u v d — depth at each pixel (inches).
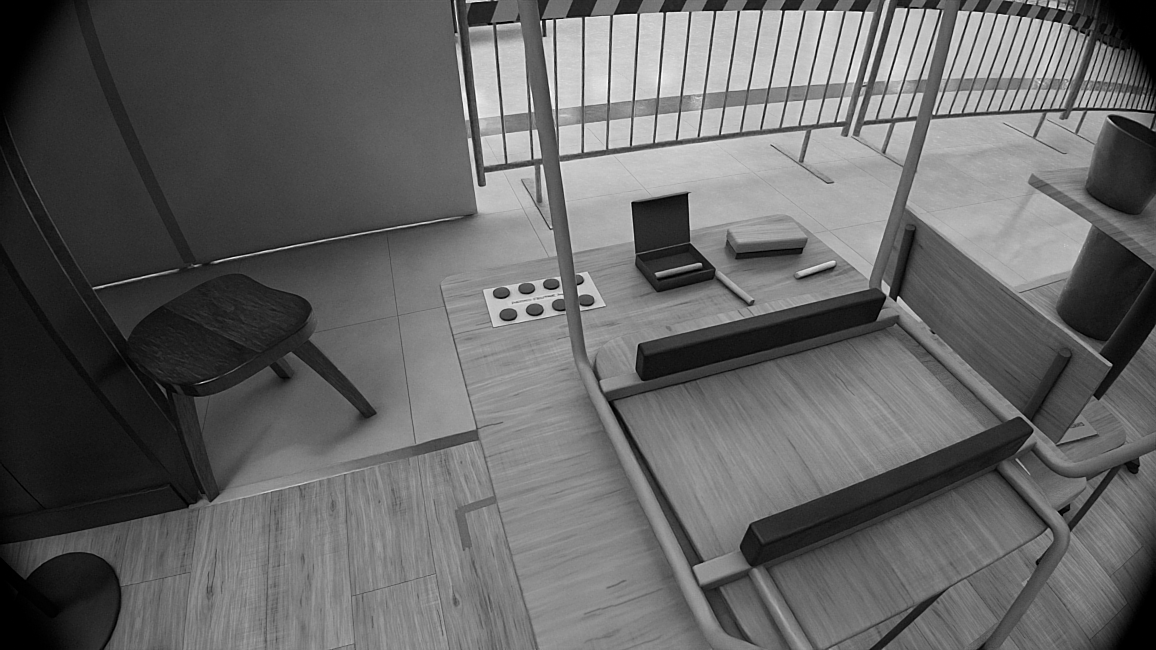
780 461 20.96
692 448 21.45
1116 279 63.07
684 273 31.04
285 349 45.68
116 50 60.13
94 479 45.18
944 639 41.48
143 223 75.35
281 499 52.04
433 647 42.06
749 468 20.73
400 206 88.11
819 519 16.38
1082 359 23.31
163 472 47.27
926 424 22.22
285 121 73.84
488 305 28.89
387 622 43.47
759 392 23.68
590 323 27.84
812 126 104.98
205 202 76.91
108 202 71.51
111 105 63.94
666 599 17.42
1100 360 22.34
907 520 18.88
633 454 20.52
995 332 28.25
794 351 25.34
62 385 38.29
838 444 21.53
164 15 59.98
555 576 18.02
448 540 49.20
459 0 71.66
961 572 17.27
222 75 67.12
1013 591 44.06
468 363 25.65
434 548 48.59
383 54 72.62
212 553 47.37
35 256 33.95
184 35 62.37
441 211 91.06
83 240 73.31
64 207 69.32
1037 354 25.88
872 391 23.68
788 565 17.78
